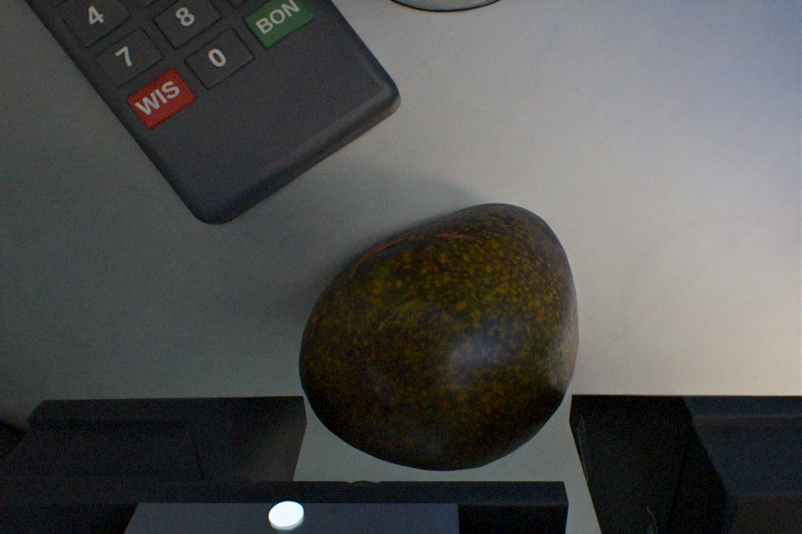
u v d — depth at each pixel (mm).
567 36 237
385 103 221
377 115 224
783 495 92
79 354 252
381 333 168
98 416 108
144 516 87
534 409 175
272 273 247
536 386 173
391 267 178
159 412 108
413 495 89
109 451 103
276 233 246
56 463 101
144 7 220
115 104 224
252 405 143
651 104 237
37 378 253
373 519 86
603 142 238
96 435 107
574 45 237
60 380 253
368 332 169
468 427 166
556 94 238
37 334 252
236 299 248
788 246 237
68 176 248
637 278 240
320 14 219
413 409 165
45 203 249
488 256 178
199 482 92
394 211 243
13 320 253
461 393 163
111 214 248
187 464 107
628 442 138
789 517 94
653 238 239
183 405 110
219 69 219
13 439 246
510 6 237
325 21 219
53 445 105
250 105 221
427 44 239
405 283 172
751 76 234
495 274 174
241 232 246
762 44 234
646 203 239
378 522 85
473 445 169
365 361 169
